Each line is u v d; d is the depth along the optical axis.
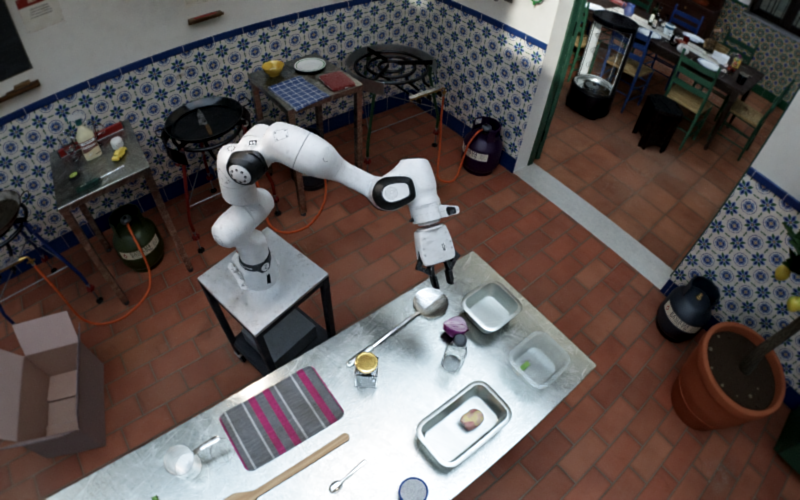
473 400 1.268
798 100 1.495
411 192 1.151
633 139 3.801
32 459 1.720
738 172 3.609
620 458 1.915
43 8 1.712
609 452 1.939
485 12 2.799
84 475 1.719
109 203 2.680
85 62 2.042
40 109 2.009
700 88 4.464
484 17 2.807
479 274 1.589
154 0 2.082
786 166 1.664
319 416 1.215
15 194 1.882
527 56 2.697
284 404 1.233
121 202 2.741
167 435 1.138
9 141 1.979
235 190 1.274
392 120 3.739
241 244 1.430
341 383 1.292
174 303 2.428
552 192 3.212
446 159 3.406
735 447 1.906
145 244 2.413
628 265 2.763
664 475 1.840
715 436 1.959
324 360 1.340
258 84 2.496
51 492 1.633
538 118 3.053
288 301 1.629
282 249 1.795
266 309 1.601
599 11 3.440
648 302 2.563
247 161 1.108
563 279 2.668
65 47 1.915
